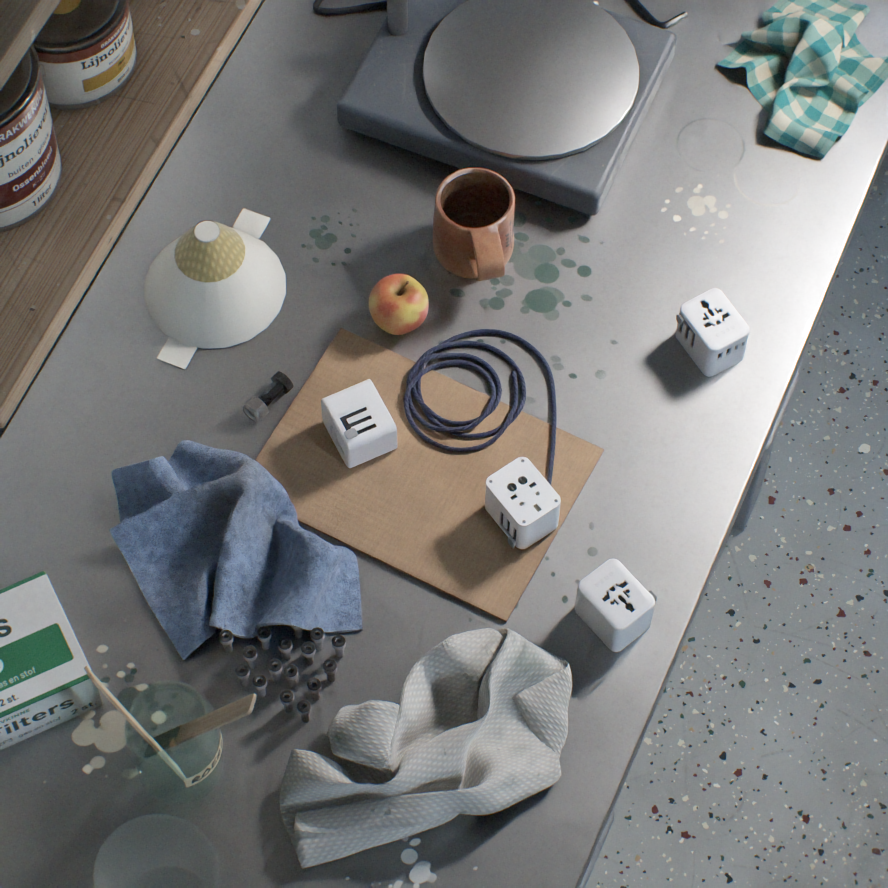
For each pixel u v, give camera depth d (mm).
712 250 2434
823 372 3408
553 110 2446
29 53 1686
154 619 2220
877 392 3392
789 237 2444
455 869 2103
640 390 2351
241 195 2461
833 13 2573
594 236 2441
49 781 2138
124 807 2127
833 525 3285
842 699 3155
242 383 2349
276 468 2297
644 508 2285
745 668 3176
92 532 2265
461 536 2263
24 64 1680
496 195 2399
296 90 2529
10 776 2139
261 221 2442
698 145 2500
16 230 1767
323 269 2416
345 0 2592
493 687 2145
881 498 3307
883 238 3525
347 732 2107
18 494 2284
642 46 2502
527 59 2479
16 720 2114
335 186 2467
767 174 2483
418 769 2091
